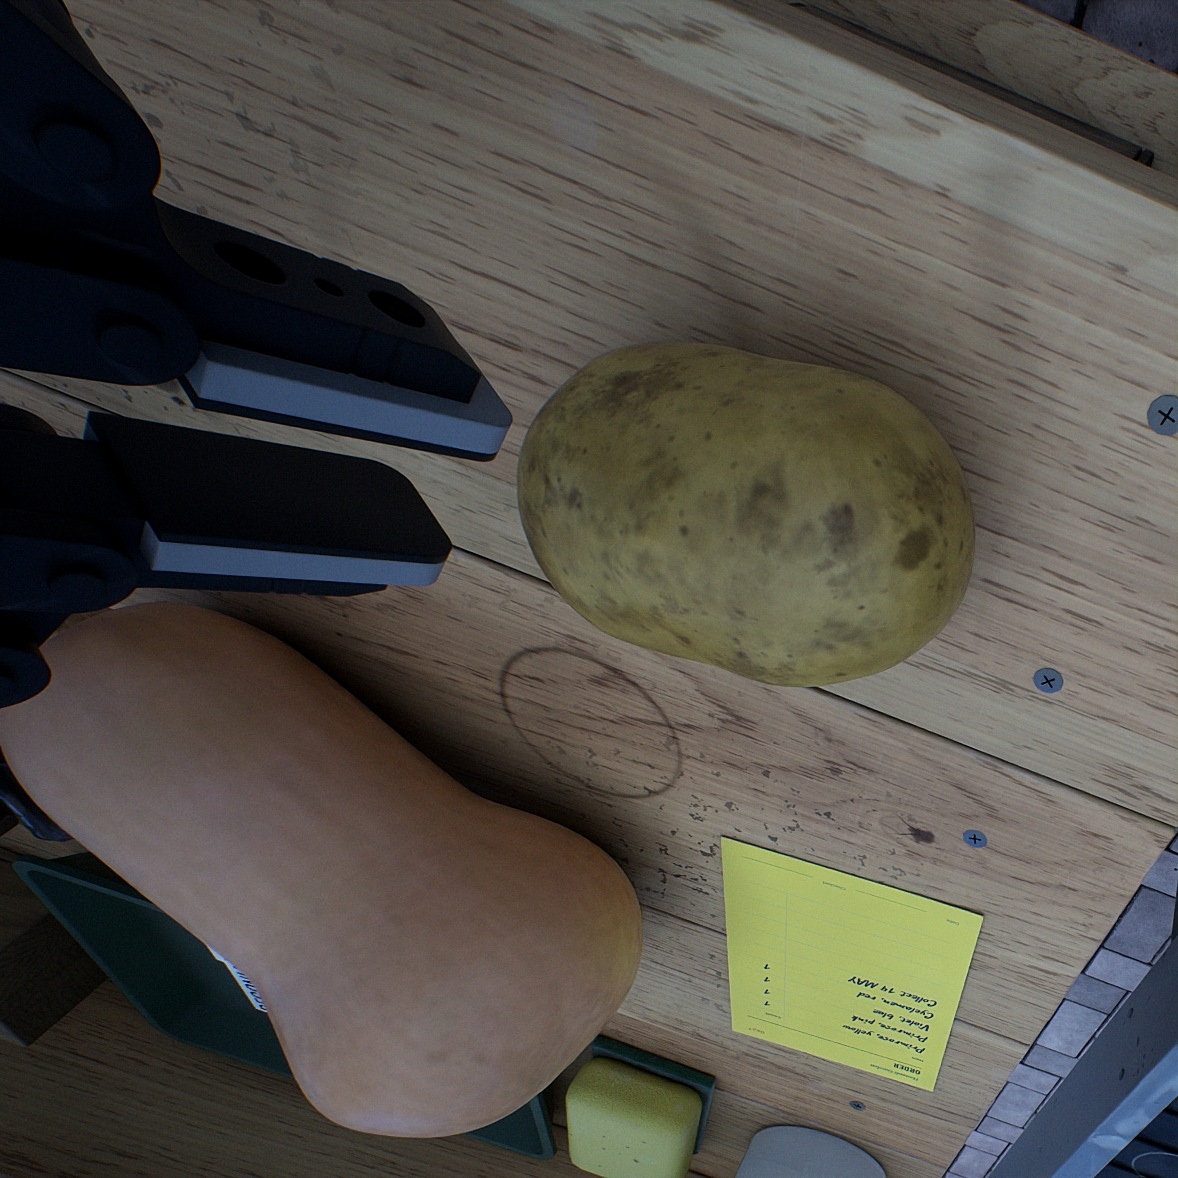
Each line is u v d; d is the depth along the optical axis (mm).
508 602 279
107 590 112
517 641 289
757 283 198
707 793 322
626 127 183
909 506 169
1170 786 274
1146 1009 601
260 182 206
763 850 336
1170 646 240
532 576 272
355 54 184
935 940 353
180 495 116
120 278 89
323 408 111
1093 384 198
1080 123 696
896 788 300
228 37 187
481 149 191
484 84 183
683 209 191
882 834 317
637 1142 468
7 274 83
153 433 119
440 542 143
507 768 336
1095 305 187
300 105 193
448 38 178
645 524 162
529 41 176
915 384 206
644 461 163
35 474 107
